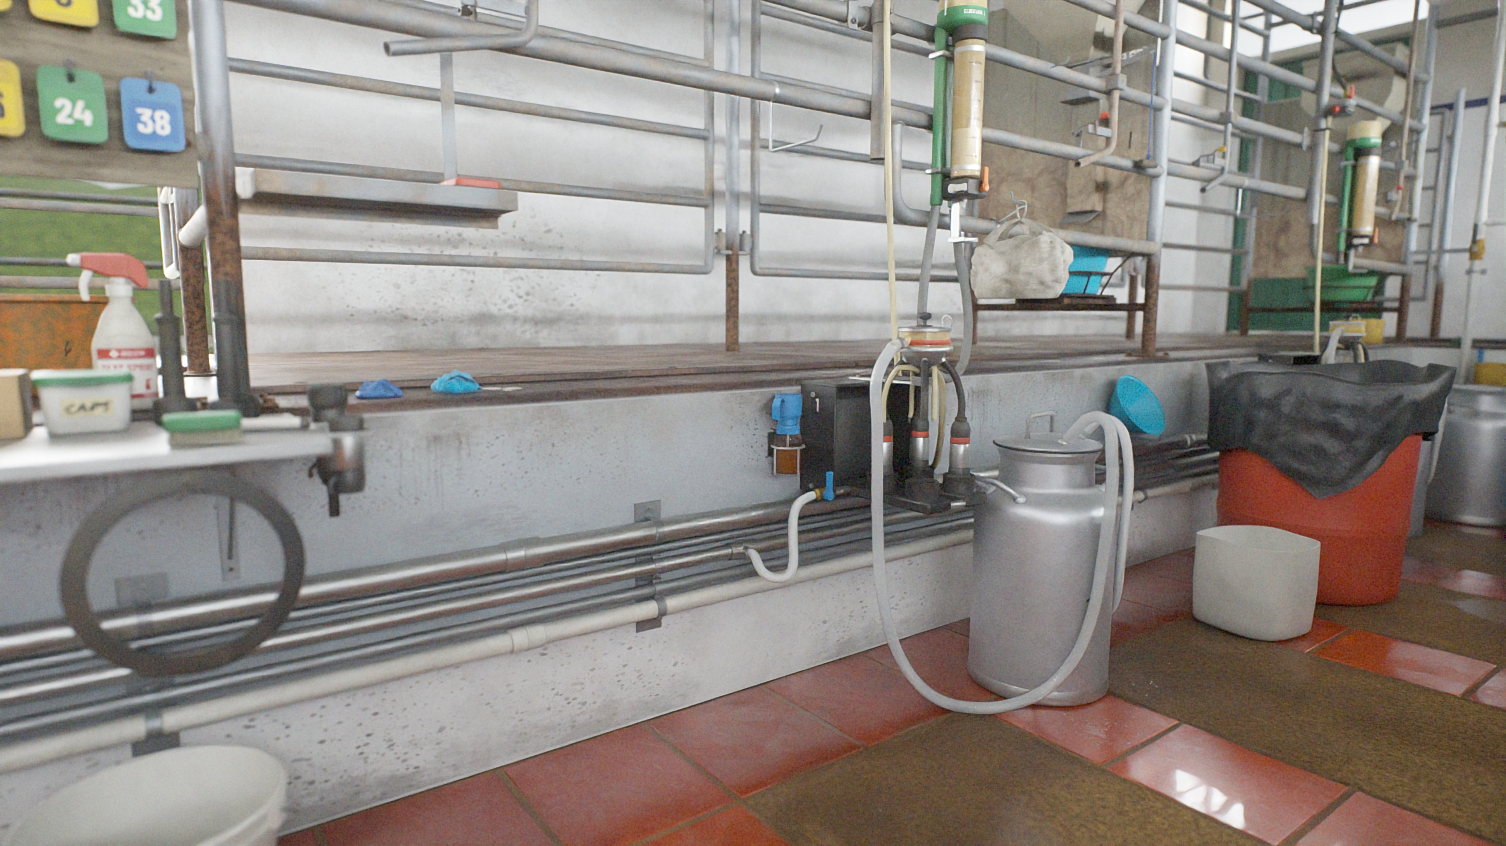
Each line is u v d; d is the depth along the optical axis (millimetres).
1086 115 3183
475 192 1543
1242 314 5275
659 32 3526
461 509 1613
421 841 1472
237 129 2695
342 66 2850
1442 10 5030
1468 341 4326
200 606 1328
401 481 1543
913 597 2402
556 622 1700
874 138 2220
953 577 2497
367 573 1475
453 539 1610
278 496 1428
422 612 1536
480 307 3208
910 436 2063
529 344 3337
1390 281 5331
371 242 2961
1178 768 1718
